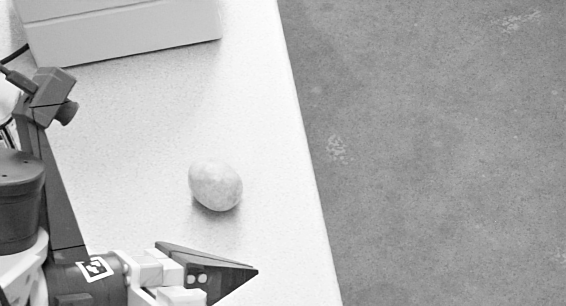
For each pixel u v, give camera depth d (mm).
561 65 2135
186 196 1172
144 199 1173
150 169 1189
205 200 1135
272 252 1136
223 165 1135
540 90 2112
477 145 2067
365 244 1989
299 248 1137
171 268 823
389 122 2100
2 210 752
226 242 1145
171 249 852
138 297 794
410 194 2029
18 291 739
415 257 1972
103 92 1237
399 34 2190
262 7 1277
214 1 1208
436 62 2155
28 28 1193
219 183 1124
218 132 1205
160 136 1207
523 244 1971
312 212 1154
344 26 2206
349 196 2034
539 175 2031
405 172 2050
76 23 1199
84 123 1220
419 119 2099
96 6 1184
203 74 1240
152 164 1192
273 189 1169
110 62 1255
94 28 1209
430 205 2016
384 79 2144
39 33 1201
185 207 1166
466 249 1973
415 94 2125
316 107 2125
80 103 1232
